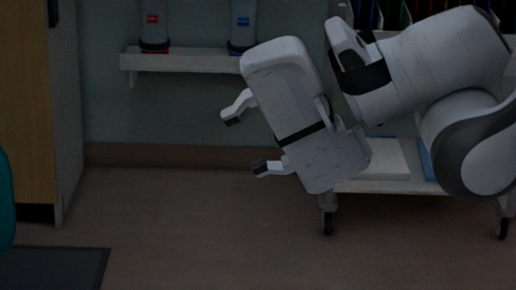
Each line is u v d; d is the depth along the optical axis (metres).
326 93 3.407
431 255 3.128
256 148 3.613
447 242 3.206
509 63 2.911
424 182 3.163
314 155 1.116
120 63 3.267
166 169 3.645
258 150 3.617
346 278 2.992
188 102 3.541
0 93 2.998
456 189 1.024
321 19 3.396
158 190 3.489
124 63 3.267
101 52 3.463
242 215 3.337
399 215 3.365
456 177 1.012
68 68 3.279
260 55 1.050
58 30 3.092
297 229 3.259
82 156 3.603
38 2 2.869
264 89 1.061
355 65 1.039
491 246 3.189
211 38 3.433
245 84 3.507
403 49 1.051
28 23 2.898
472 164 1.000
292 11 3.385
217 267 3.030
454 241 3.213
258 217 3.327
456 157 1.005
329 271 3.026
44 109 3.019
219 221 3.295
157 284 2.935
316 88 1.055
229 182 3.561
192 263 3.048
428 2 2.935
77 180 3.513
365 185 3.133
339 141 1.108
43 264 3.014
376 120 1.072
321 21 3.399
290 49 1.043
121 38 3.439
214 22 3.407
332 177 1.135
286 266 3.046
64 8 3.179
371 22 2.922
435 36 1.039
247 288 2.927
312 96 1.069
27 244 3.127
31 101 3.008
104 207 3.364
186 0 3.374
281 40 1.063
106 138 3.610
